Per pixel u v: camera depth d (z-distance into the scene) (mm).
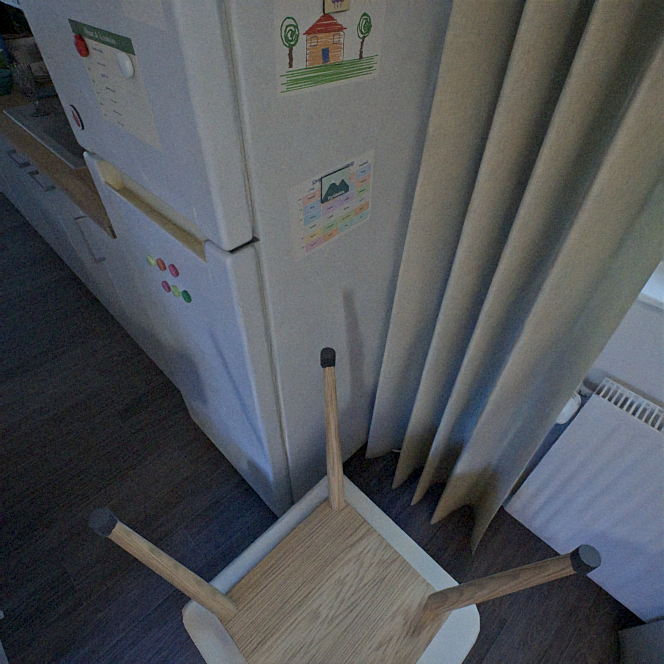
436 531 1413
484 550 1373
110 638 1203
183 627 1222
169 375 1632
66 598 1271
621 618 1245
